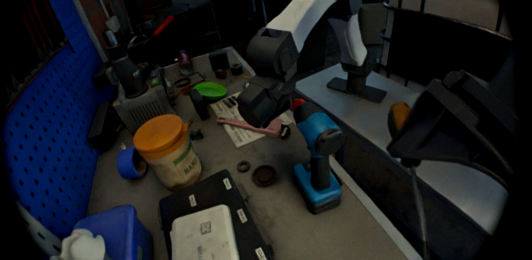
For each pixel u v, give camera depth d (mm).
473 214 403
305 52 2586
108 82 959
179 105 951
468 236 1093
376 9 2810
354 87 762
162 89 784
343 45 622
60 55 711
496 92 139
